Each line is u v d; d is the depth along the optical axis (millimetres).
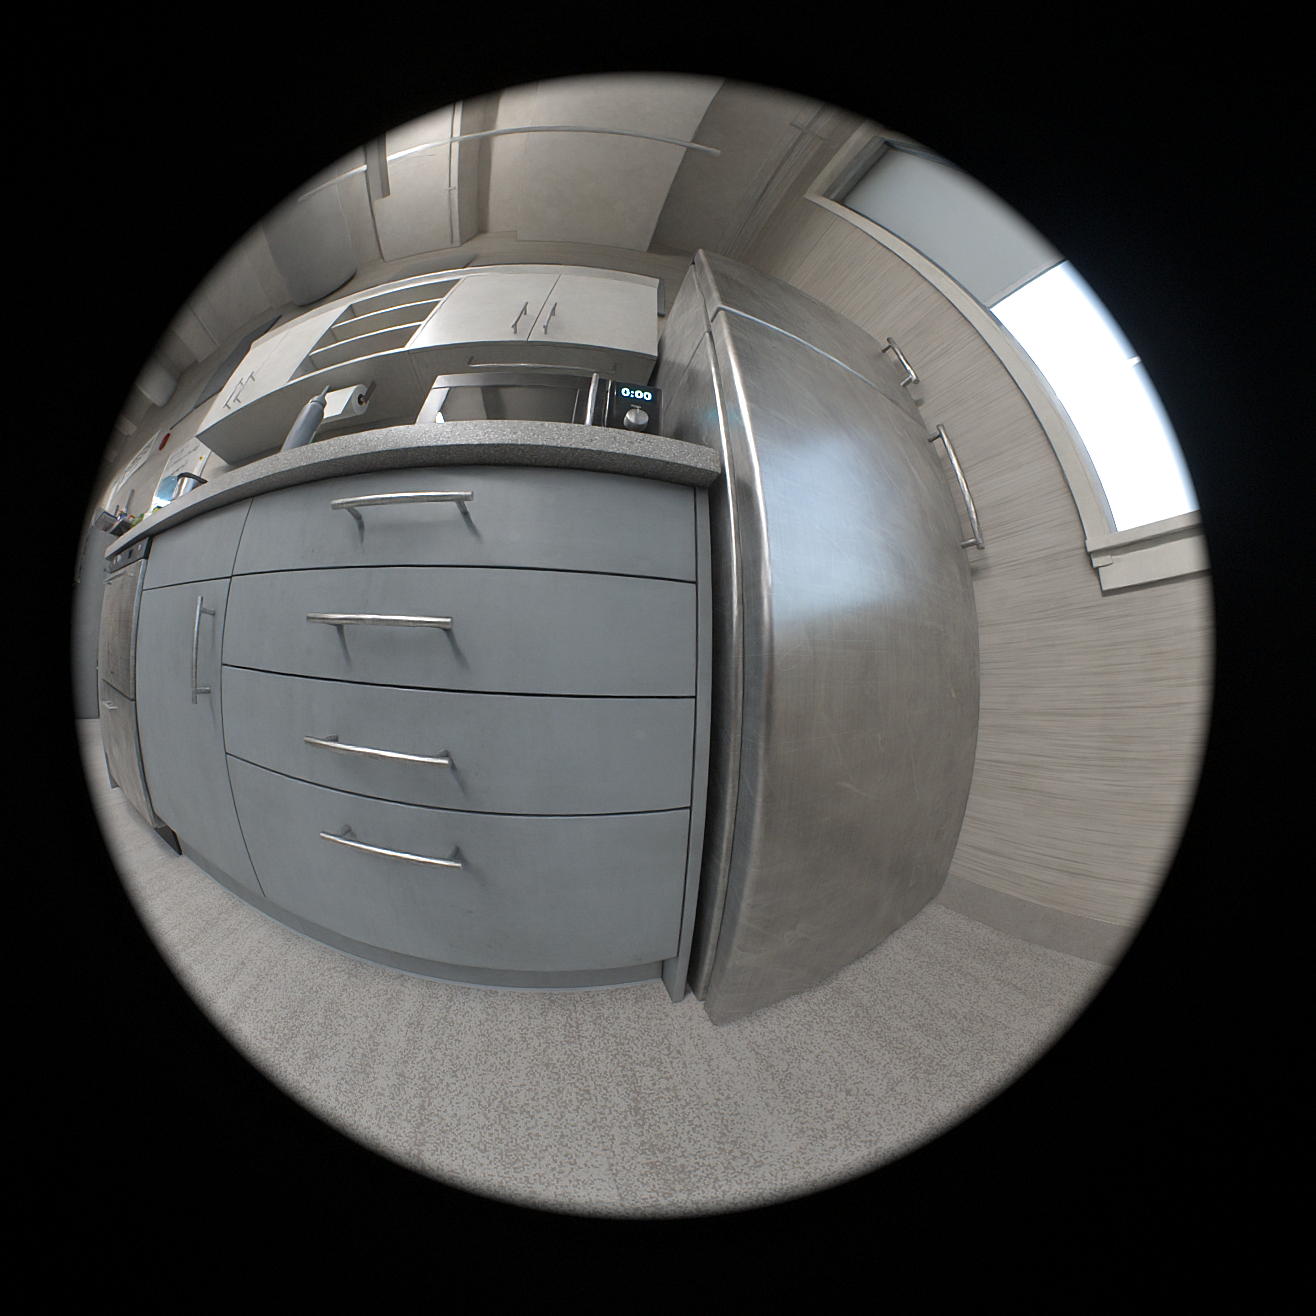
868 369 465
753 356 352
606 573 374
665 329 687
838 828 315
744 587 347
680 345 558
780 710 302
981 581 462
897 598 370
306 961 163
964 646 434
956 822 416
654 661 375
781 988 284
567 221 873
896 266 315
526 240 988
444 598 321
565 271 666
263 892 170
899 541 387
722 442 393
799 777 303
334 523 282
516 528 347
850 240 390
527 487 353
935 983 193
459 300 566
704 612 396
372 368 533
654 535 388
